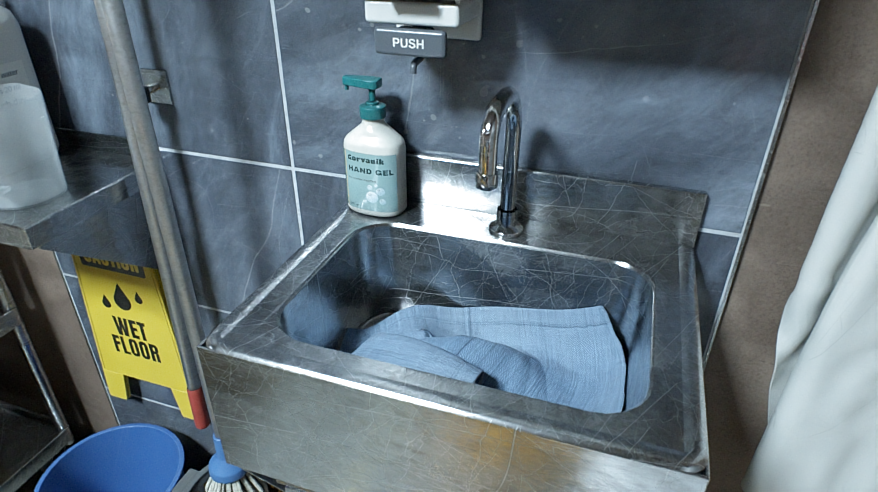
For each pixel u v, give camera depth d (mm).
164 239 804
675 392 503
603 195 719
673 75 640
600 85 670
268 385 547
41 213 781
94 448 1263
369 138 728
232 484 1033
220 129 876
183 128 898
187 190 958
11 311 1196
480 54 697
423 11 597
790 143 644
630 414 482
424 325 733
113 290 1106
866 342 639
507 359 675
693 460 440
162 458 1311
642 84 655
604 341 708
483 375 644
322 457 573
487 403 491
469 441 494
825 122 623
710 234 712
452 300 778
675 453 446
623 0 621
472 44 695
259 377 545
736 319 764
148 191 881
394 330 725
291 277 653
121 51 677
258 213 932
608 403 636
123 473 1321
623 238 731
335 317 716
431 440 509
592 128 696
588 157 715
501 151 748
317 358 538
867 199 579
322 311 685
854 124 616
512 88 613
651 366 535
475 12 642
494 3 665
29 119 894
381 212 769
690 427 468
